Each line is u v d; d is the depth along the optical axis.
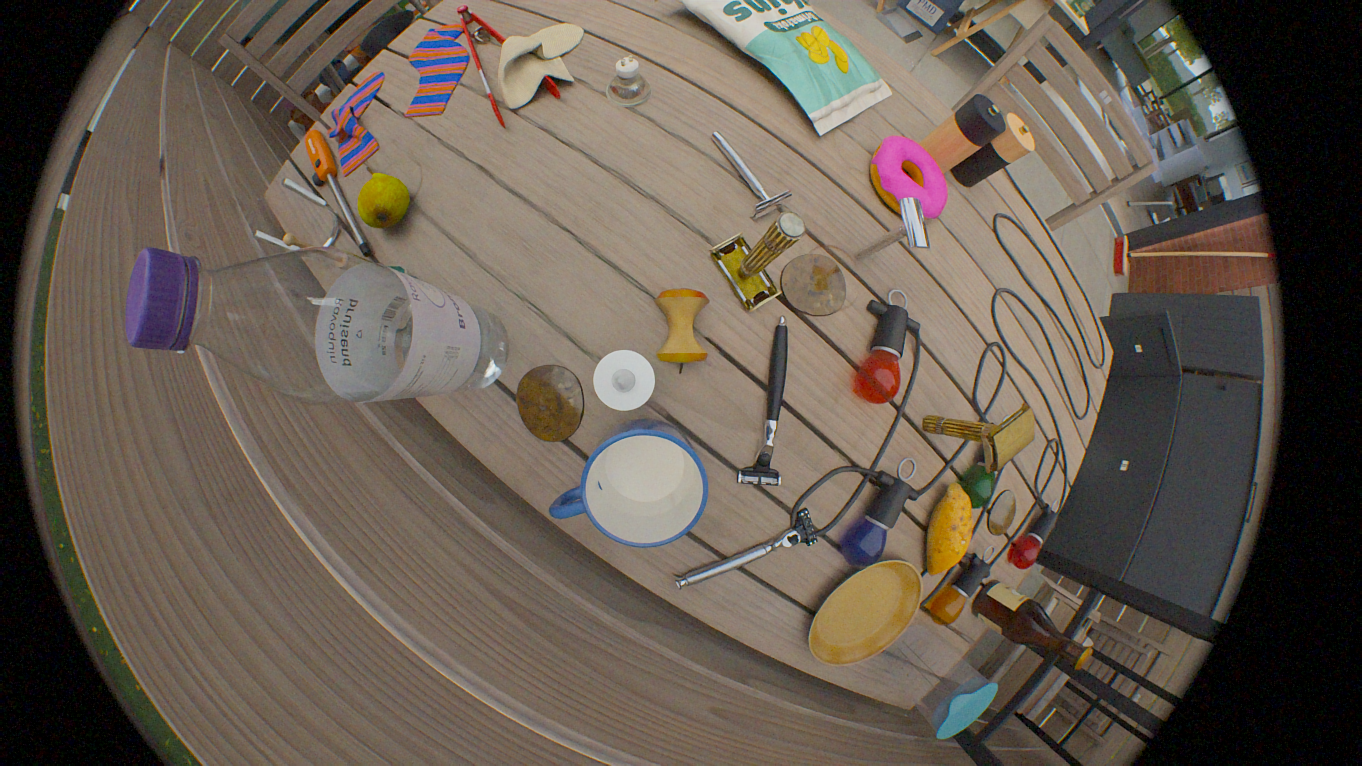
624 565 0.322
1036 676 0.196
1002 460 0.203
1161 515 0.418
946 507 0.295
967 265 0.336
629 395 0.270
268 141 0.639
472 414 0.327
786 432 0.328
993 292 0.336
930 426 0.314
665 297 0.291
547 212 0.335
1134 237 1.003
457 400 0.327
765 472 0.320
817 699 0.319
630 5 0.348
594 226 0.334
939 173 0.302
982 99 0.224
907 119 0.344
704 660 0.305
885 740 0.258
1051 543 0.946
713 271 0.333
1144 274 0.955
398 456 0.282
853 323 0.332
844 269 0.334
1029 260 0.339
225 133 0.382
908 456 0.327
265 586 0.094
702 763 0.160
